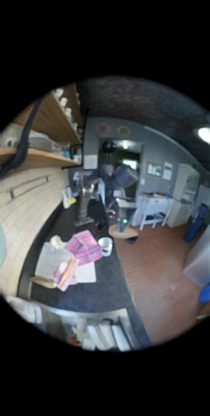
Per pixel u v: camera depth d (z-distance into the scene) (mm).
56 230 623
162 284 836
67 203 1001
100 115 679
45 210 593
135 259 1333
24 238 279
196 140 570
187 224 2320
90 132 899
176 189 1852
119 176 255
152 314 403
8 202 152
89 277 340
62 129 320
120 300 238
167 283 828
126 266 1210
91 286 296
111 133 987
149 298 668
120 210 227
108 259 457
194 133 415
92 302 216
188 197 1885
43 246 444
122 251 1493
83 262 416
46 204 612
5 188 121
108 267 409
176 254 1327
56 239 493
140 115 608
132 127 950
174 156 1397
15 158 51
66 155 490
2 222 112
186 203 1740
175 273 953
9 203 159
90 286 295
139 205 1946
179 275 890
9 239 146
